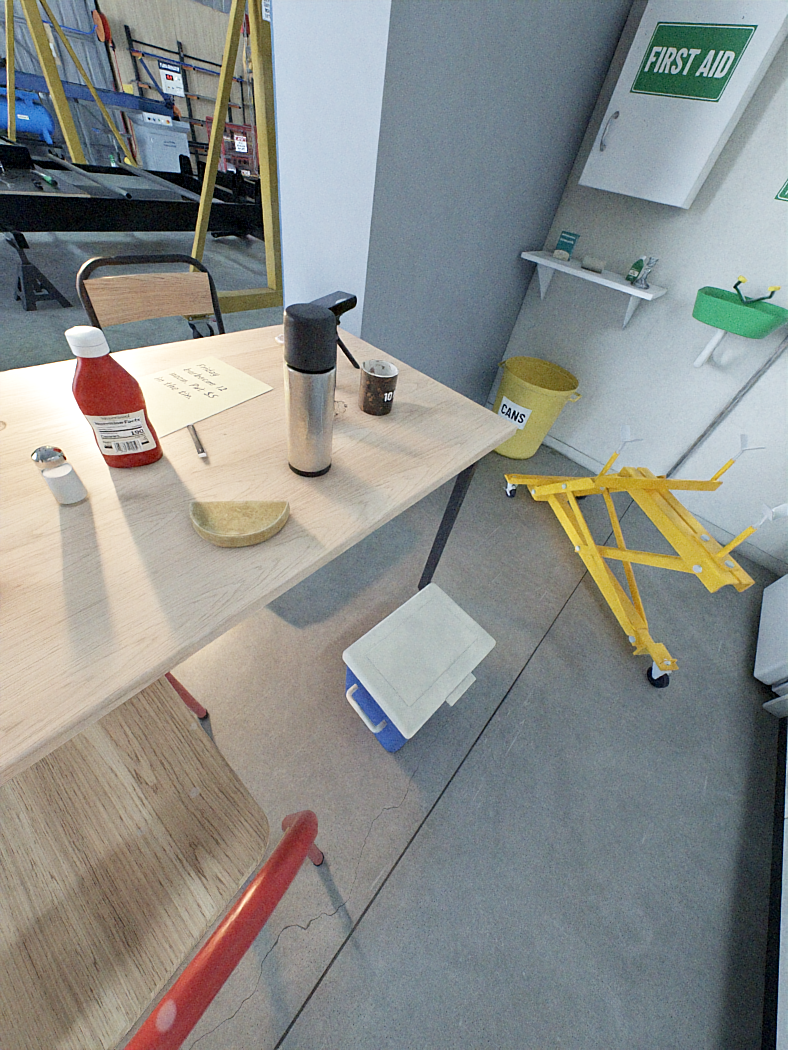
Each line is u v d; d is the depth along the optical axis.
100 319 1.052
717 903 0.903
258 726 1.008
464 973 0.761
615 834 0.967
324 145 1.047
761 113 1.261
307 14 0.920
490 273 1.642
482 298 1.709
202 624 0.440
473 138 1.155
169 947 0.445
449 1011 0.724
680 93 1.263
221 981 0.208
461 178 1.211
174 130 6.244
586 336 1.901
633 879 0.909
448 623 1.009
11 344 2.138
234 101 8.069
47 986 0.413
